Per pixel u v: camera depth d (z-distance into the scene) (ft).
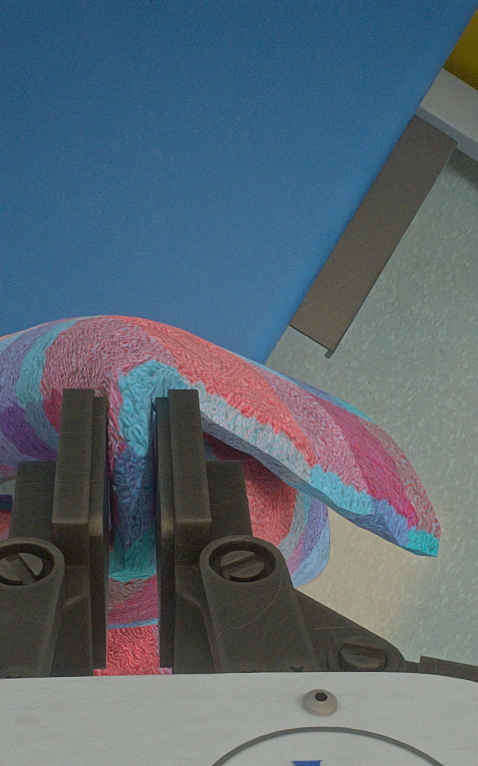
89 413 0.606
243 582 0.514
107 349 0.673
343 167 2.348
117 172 2.300
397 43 2.372
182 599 0.535
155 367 0.637
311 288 2.403
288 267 2.327
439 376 4.372
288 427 0.757
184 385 0.656
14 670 0.460
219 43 2.333
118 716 0.408
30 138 2.285
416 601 4.324
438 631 4.327
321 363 4.328
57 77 2.296
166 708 0.413
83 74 2.302
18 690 0.420
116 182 2.299
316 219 2.337
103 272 2.288
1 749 0.390
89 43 2.306
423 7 2.381
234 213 2.321
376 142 2.365
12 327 2.265
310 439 0.782
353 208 2.381
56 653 0.530
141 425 0.612
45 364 0.732
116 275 2.290
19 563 0.523
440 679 0.441
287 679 0.434
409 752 0.402
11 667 0.461
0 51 2.287
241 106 2.332
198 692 0.423
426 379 4.367
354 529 4.312
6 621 0.483
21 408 0.773
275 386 0.820
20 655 0.467
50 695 0.418
